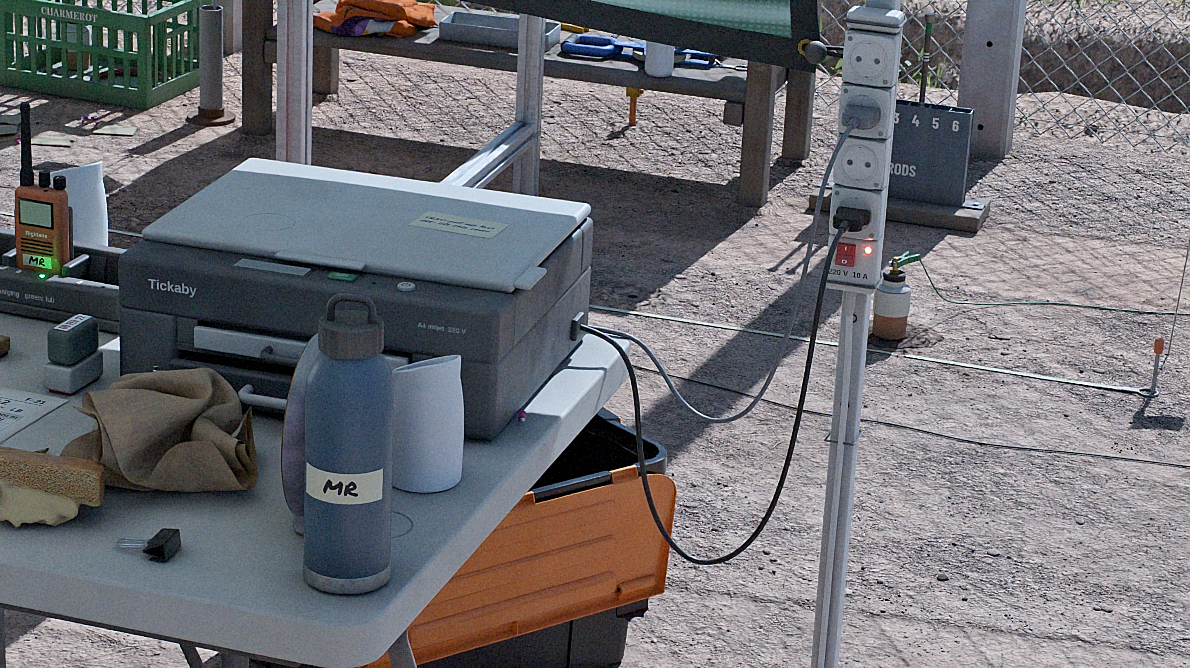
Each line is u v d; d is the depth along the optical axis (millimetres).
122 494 2409
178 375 2430
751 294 5199
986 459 4488
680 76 5726
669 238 5493
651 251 5410
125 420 2382
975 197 5743
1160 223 5749
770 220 5637
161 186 5649
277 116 4211
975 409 4696
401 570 2292
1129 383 4851
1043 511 4300
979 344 5002
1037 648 3846
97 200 2922
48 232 2800
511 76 6606
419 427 2418
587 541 3578
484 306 2513
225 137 6003
